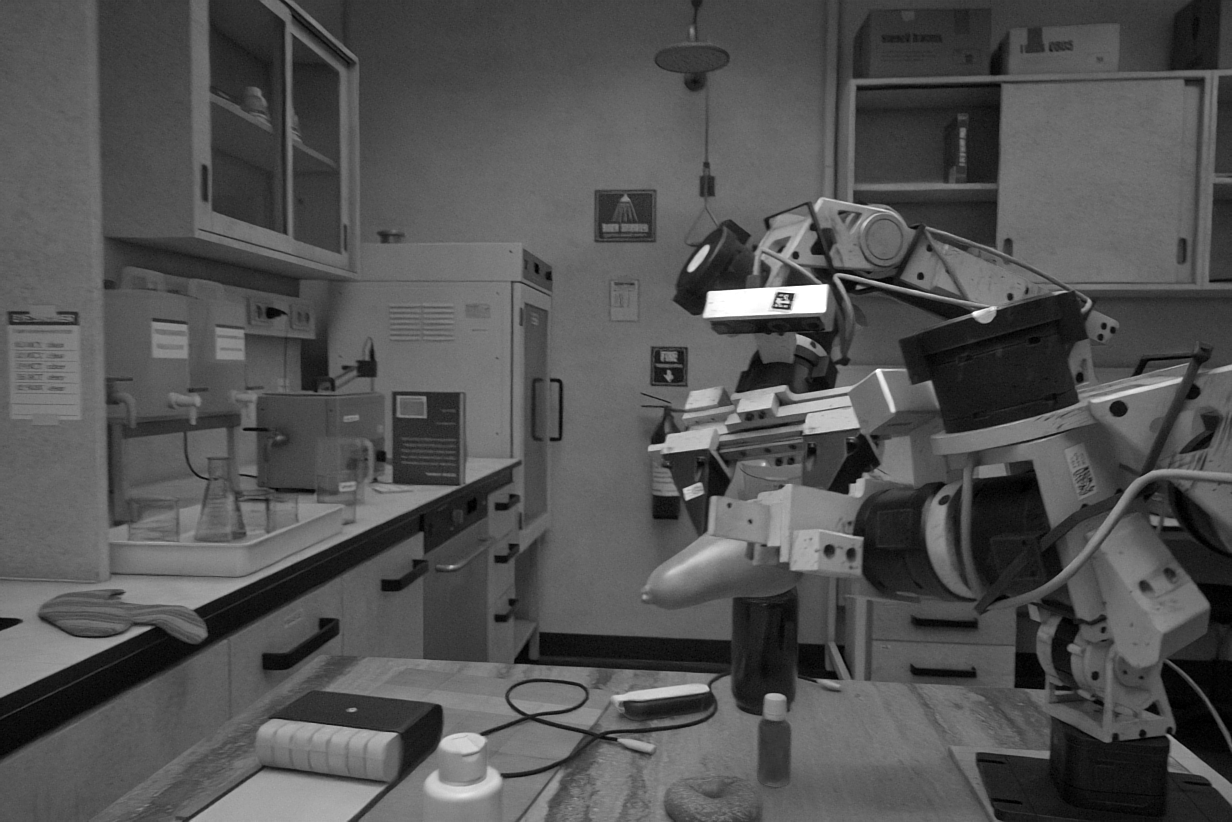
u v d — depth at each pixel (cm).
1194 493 35.0
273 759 88.0
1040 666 352.4
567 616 372.8
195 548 127.1
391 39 367.5
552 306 366.2
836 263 68.8
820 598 360.8
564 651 373.4
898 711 107.9
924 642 287.4
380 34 367.9
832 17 343.8
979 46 313.6
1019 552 37.1
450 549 228.6
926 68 315.1
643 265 361.2
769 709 88.2
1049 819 78.9
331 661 124.3
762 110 352.7
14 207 121.7
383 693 111.1
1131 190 308.5
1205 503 34.9
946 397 39.8
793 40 349.9
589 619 371.8
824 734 100.9
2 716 81.1
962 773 90.4
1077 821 78.3
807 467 60.3
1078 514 35.5
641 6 355.6
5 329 122.9
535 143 363.3
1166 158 306.7
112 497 204.1
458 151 367.0
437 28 365.1
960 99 332.1
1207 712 288.4
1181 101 305.2
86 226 120.7
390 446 311.1
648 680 117.9
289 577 136.2
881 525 44.1
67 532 123.5
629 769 91.5
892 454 354.5
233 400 195.6
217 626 122.3
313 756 86.6
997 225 314.6
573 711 105.8
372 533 169.2
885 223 69.4
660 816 81.9
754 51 351.7
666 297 360.9
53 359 122.2
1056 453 36.6
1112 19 336.6
